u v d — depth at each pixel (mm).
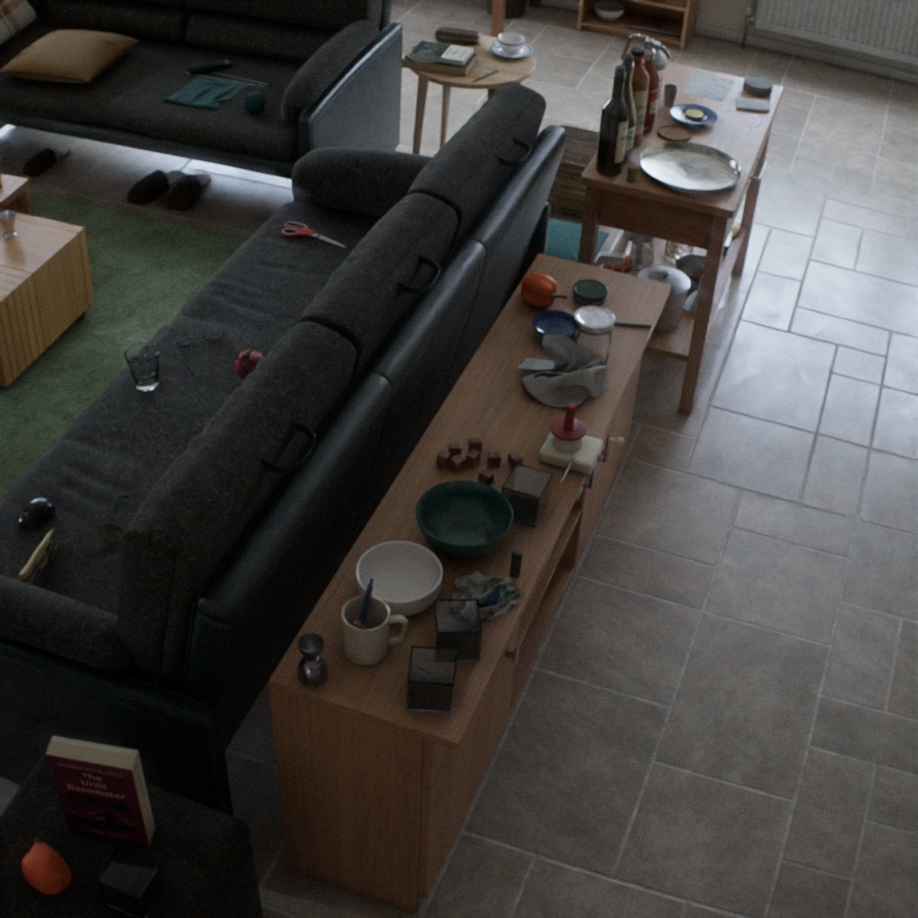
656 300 3155
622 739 2906
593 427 2768
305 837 2492
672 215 3463
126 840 2126
